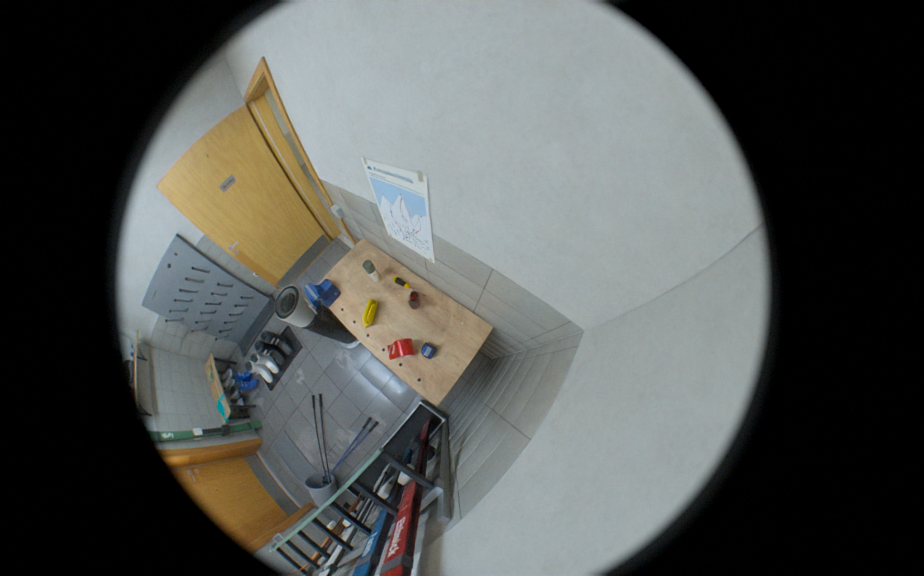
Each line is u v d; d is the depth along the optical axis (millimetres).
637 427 127
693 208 91
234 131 556
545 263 400
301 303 945
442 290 1014
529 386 582
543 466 238
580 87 105
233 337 1491
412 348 830
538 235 355
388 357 872
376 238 1044
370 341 906
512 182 298
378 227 889
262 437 1154
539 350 721
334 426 1361
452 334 921
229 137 550
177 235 527
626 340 264
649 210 154
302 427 1311
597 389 269
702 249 102
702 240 97
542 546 75
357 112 333
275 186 1225
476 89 185
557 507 129
